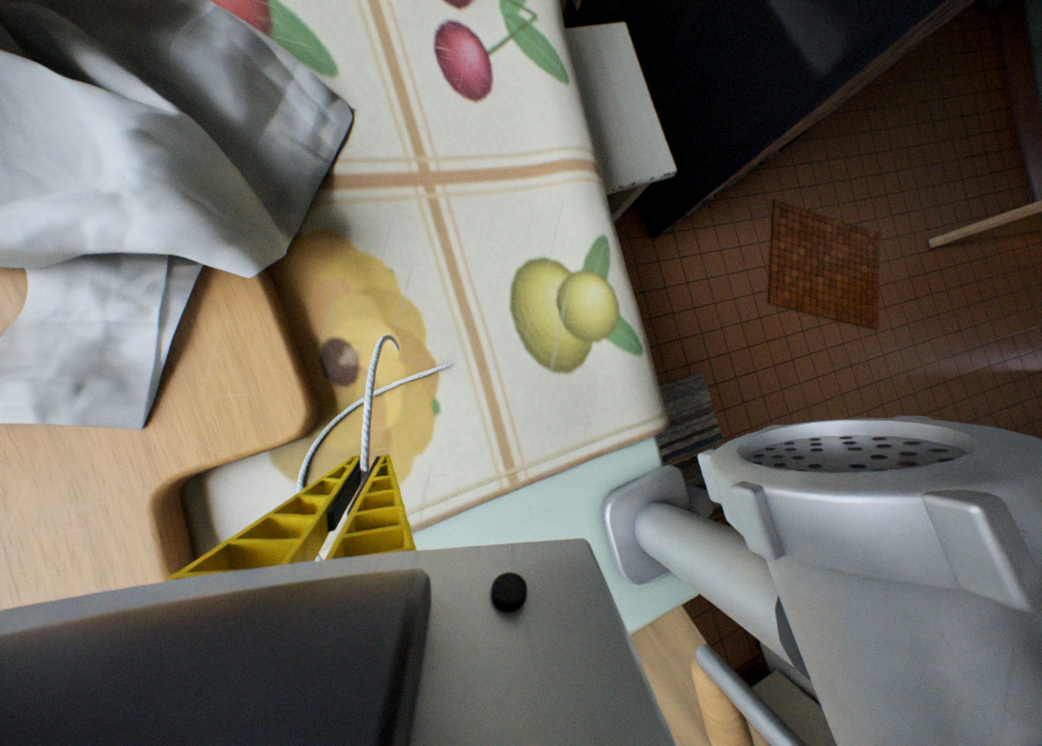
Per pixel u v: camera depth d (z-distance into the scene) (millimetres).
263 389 194
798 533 109
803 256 1447
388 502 112
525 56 283
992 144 1888
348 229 231
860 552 100
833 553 104
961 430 121
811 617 125
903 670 108
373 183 240
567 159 284
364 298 230
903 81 1742
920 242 1683
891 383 1532
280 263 218
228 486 199
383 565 60
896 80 1728
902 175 1690
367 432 124
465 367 245
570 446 263
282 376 197
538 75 285
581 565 64
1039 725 100
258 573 58
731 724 239
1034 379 1792
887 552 97
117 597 54
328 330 221
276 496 205
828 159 1560
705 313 1278
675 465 1157
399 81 253
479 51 274
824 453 139
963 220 1781
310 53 237
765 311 1368
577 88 305
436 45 264
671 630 325
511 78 280
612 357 279
